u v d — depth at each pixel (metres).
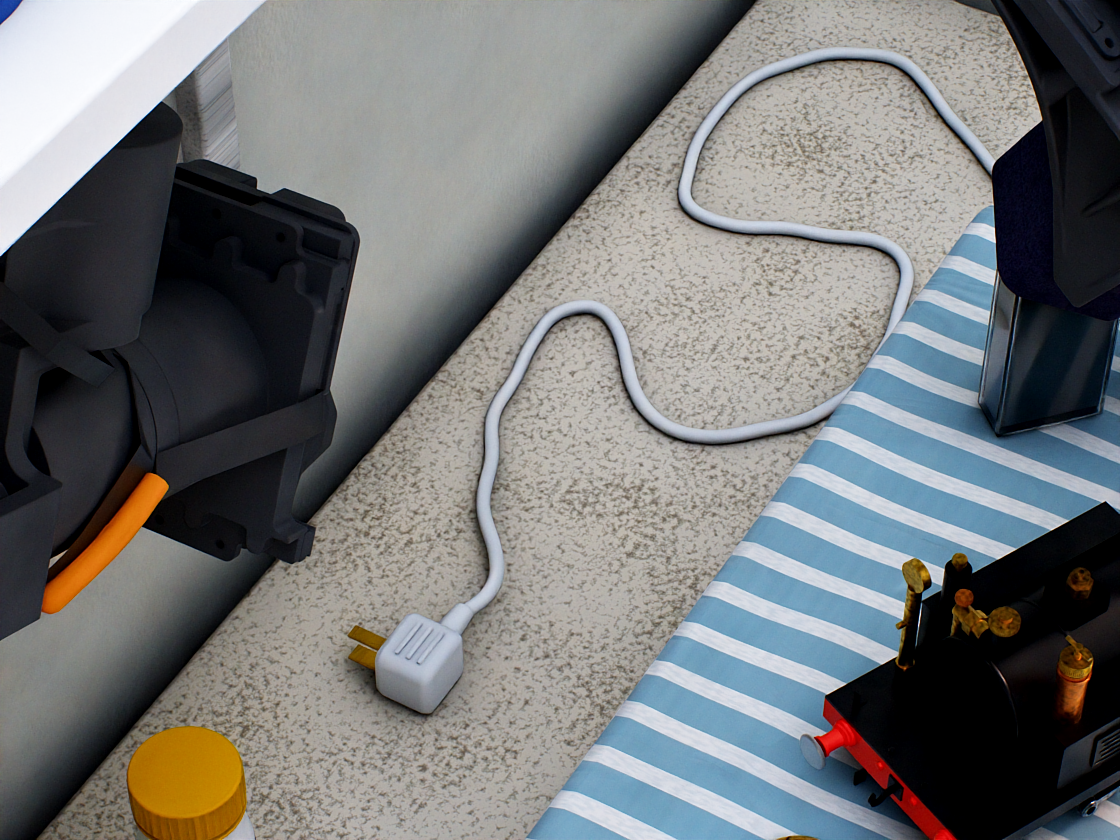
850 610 1.071
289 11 1.101
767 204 1.384
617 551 1.238
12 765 1.131
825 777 1.020
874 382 1.150
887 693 1.003
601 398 1.299
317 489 1.282
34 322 0.684
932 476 1.116
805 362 1.314
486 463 1.263
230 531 0.830
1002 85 1.443
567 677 1.193
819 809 1.011
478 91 1.274
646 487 1.263
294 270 0.793
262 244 0.801
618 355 1.317
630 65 1.414
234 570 1.240
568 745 1.169
